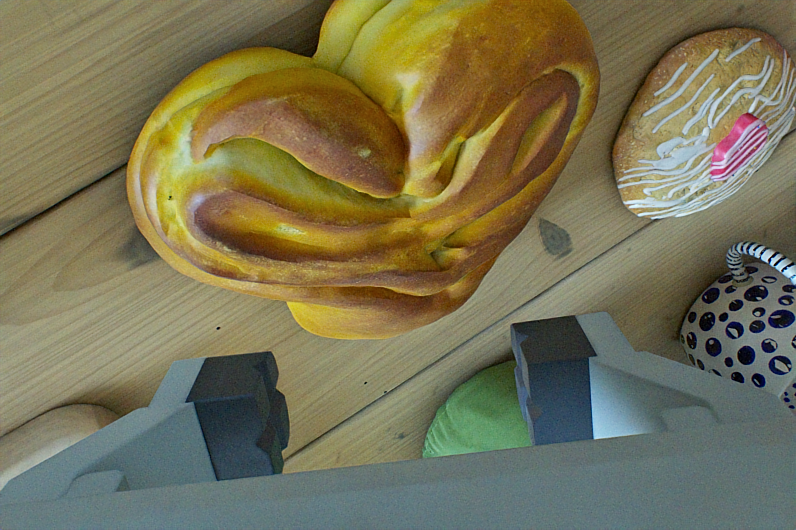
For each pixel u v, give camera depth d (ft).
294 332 1.038
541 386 0.360
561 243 1.191
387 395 1.211
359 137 0.725
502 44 0.743
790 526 0.199
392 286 0.860
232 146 0.724
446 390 1.269
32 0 0.671
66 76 0.719
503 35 0.743
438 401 1.276
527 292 1.221
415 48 0.731
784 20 1.137
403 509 0.222
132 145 0.786
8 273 0.803
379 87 0.748
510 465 0.238
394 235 0.833
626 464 0.230
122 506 0.241
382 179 0.761
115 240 0.838
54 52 0.702
